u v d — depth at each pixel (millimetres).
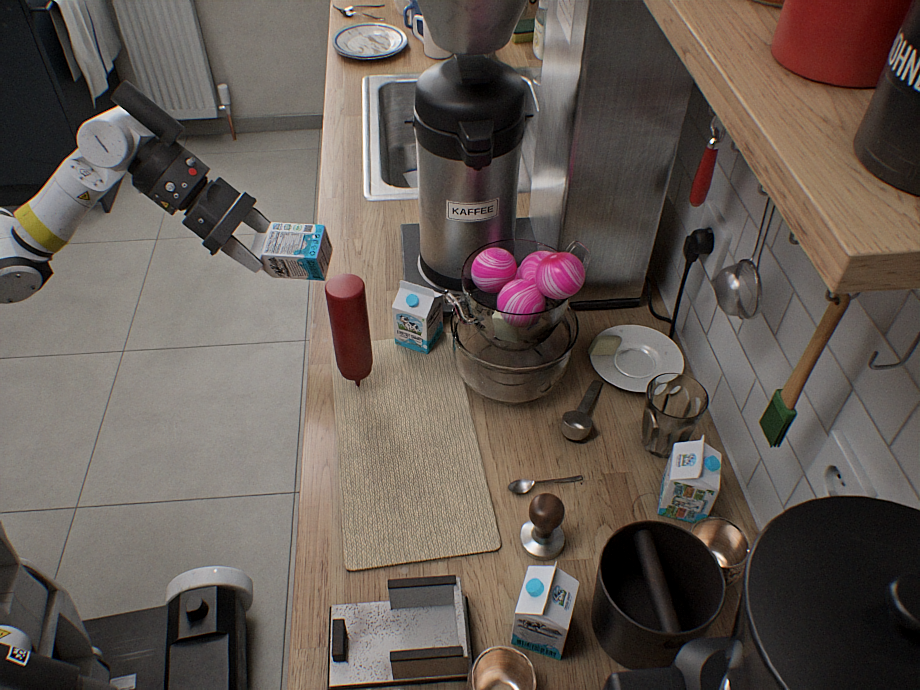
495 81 1076
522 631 865
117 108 1057
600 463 1077
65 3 2578
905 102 458
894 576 428
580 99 1009
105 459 2203
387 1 2216
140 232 2954
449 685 866
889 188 485
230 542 2012
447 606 921
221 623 1648
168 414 2318
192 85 3187
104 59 2919
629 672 577
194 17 3008
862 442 765
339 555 981
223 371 2439
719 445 1096
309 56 3238
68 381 2416
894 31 542
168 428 2280
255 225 1157
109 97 3118
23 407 2343
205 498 2109
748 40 635
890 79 469
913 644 401
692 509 988
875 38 546
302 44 3199
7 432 2276
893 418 714
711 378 1135
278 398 2358
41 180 2916
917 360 676
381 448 1093
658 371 1183
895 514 460
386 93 1882
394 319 1197
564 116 1089
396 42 1986
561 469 1070
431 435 1109
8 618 1120
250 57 3223
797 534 451
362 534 997
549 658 886
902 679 389
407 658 821
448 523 1007
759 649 407
